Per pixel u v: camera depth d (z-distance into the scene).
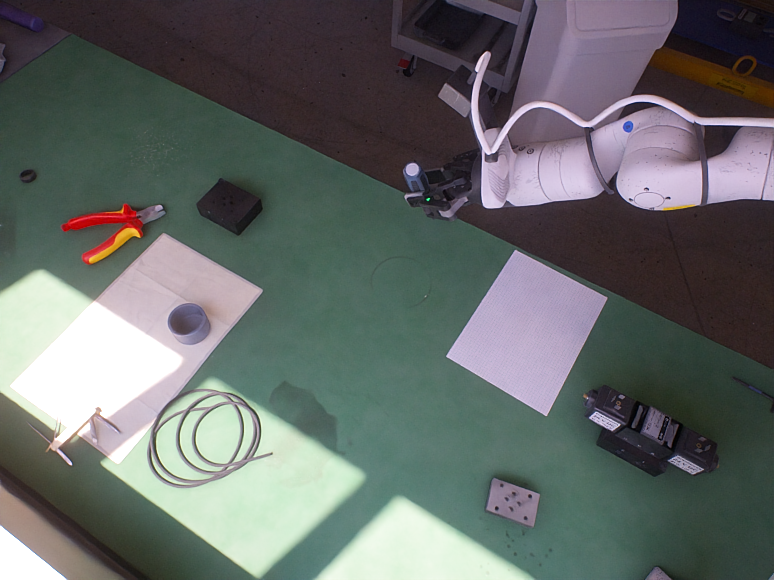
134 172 1.068
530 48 1.960
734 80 2.437
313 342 0.898
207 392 0.851
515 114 0.591
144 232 0.998
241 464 0.792
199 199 1.039
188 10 2.700
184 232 1.000
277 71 2.493
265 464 0.799
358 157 2.244
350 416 0.838
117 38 2.581
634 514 0.777
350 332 0.908
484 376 0.875
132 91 1.181
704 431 0.839
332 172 1.081
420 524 0.764
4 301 0.921
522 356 0.894
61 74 1.202
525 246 2.043
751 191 0.510
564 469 0.806
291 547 0.745
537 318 0.929
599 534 0.763
